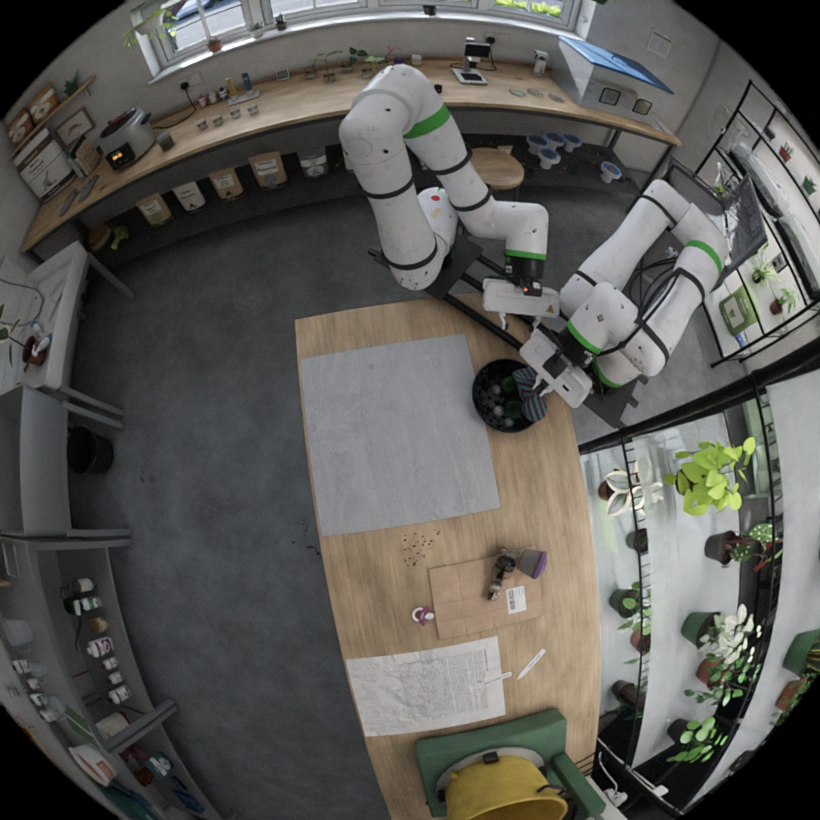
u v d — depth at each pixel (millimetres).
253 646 1672
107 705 1265
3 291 1173
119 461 1891
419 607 933
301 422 1943
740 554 601
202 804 1084
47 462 1193
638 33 927
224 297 2116
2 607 803
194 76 1245
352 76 1440
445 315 1115
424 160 715
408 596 940
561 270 2150
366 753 1511
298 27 1146
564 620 913
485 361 1082
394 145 534
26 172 973
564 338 804
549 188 2321
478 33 1297
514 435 1035
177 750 1422
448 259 1095
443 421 1043
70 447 1686
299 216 2247
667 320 669
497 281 906
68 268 1522
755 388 385
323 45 1318
